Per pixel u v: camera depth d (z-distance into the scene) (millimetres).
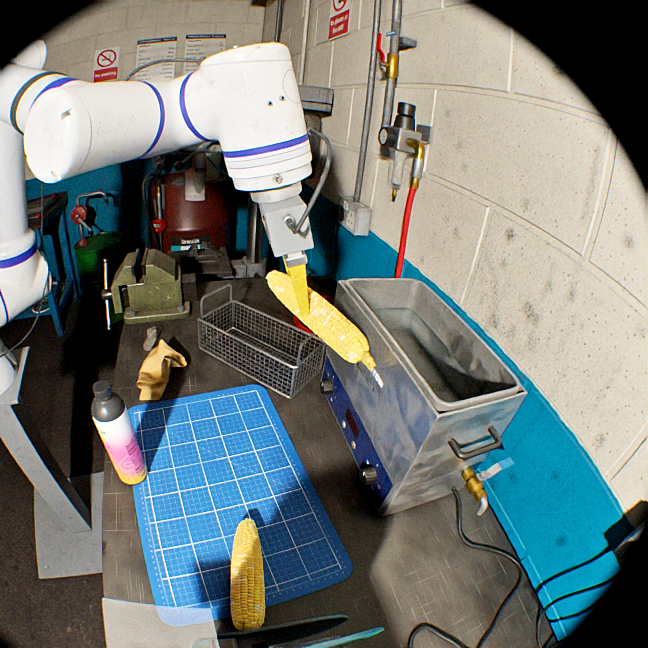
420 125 657
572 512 383
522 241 476
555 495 427
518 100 379
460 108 522
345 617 254
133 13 1451
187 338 899
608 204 287
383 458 518
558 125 322
